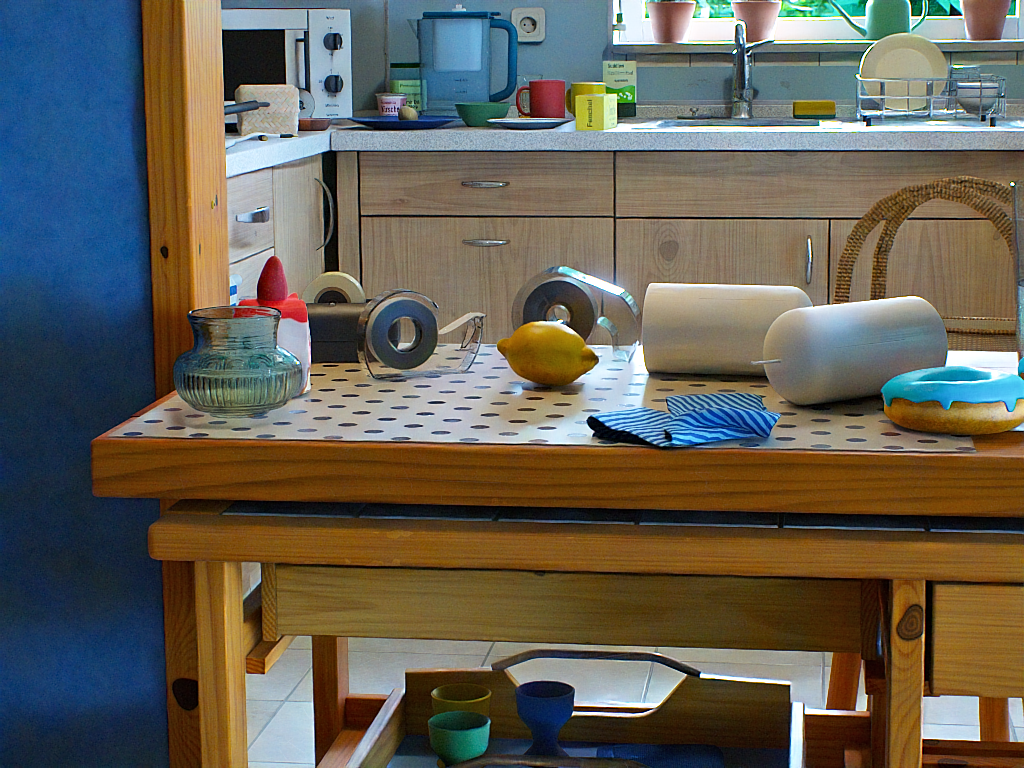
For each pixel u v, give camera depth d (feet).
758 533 4.581
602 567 4.588
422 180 15.034
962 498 4.487
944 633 4.547
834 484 4.519
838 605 4.800
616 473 4.580
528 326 5.323
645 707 5.896
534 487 4.610
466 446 4.627
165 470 4.719
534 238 14.993
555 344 5.275
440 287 15.144
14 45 5.549
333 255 15.744
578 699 11.859
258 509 4.854
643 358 5.462
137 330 5.632
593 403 5.107
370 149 14.915
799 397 5.002
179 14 5.462
